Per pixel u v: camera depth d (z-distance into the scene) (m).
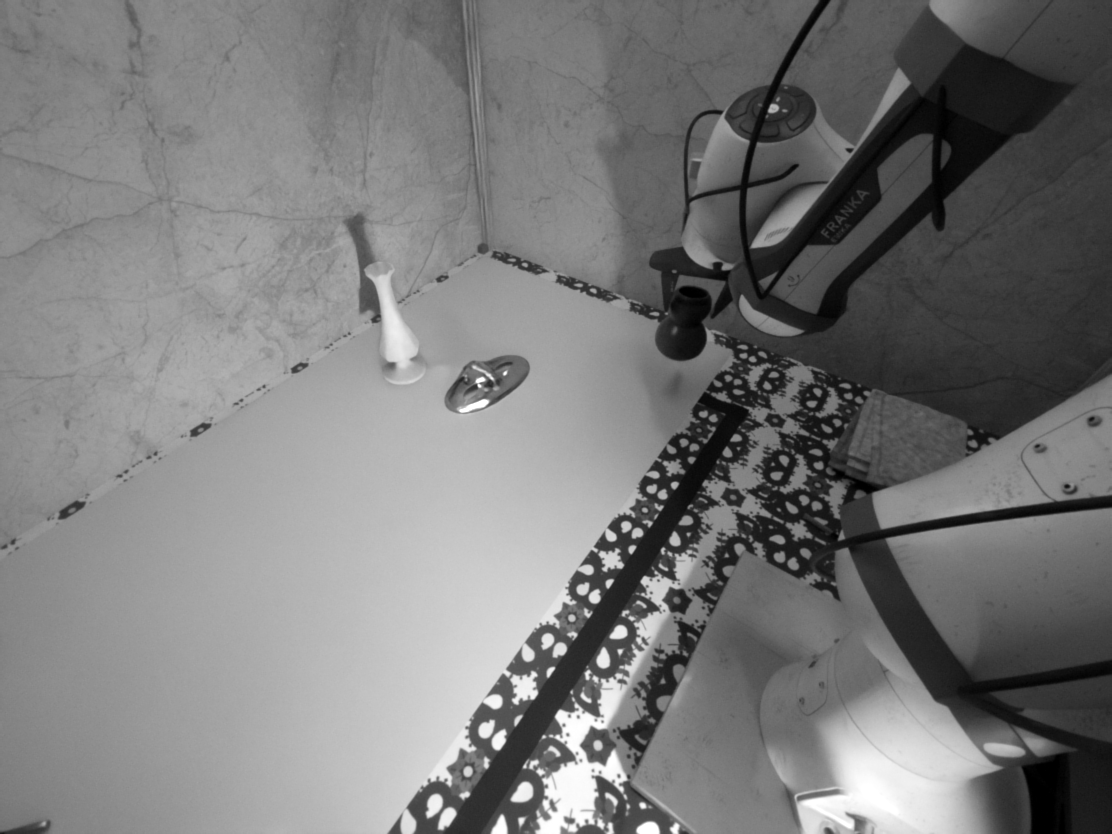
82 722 0.516
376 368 0.897
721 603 0.587
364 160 0.846
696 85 0.752
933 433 0.732
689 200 0.523
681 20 0.715
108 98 0.560
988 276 0.683
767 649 0.551
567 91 0.872
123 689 0.537
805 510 0.697
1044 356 0.698
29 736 0.507
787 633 0.563
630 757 0.498
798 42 0.236
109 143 0.576
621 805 0.472
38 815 0.464
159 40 0.574
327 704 0.528
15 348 0.584
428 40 0.850
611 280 1.055
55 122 0.534
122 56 0.555
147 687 0.538
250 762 0.493
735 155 0.439
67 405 0.648
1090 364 0.674
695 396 0.851
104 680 0.543
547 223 1.065
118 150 0.585
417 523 0.679
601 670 0.553
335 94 0.761
